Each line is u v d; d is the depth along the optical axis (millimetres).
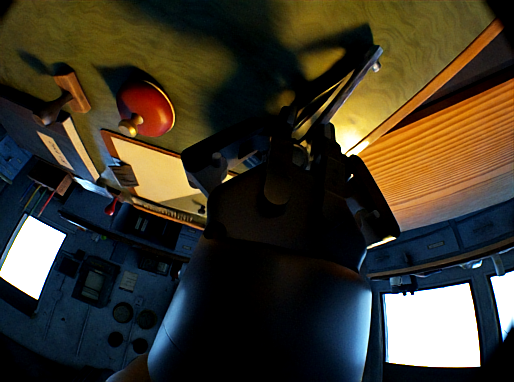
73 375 649
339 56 105
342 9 78
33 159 1378
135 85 128
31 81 127
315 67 117
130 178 294
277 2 83
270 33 101
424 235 833
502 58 81
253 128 98
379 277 1018
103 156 264
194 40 110
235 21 96
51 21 76
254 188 75
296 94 140
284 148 85
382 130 150
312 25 91
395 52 89
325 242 65
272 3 84
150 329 1256
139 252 1598
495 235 416
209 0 85
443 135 196
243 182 76
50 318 835
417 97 111
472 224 554
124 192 391
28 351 540
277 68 123
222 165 88
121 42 108
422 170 272
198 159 79
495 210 445
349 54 102
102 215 1226
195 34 106
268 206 66
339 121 154
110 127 200
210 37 107
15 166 982
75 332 907
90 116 184
